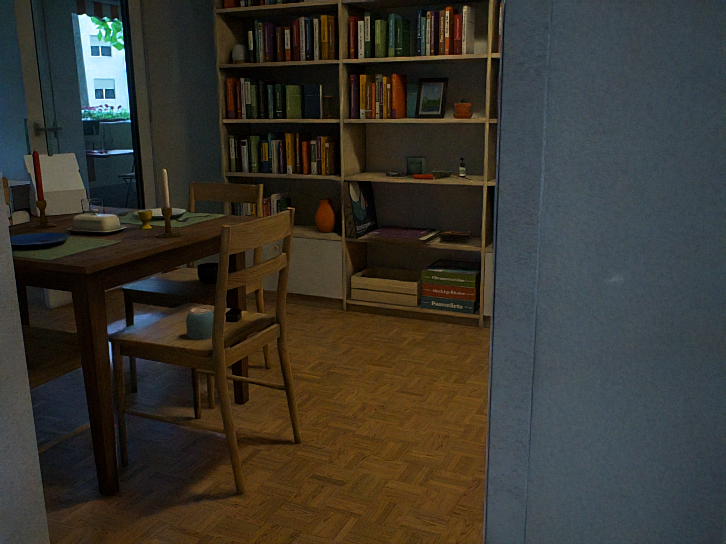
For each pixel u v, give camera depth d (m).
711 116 0.701
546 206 0.789
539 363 0.833
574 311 0.802
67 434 2.101
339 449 2.420
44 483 2.223
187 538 1.932
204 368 2.089
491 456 0.873
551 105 0.763
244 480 2.227
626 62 0.723
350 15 3.724
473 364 3.191
